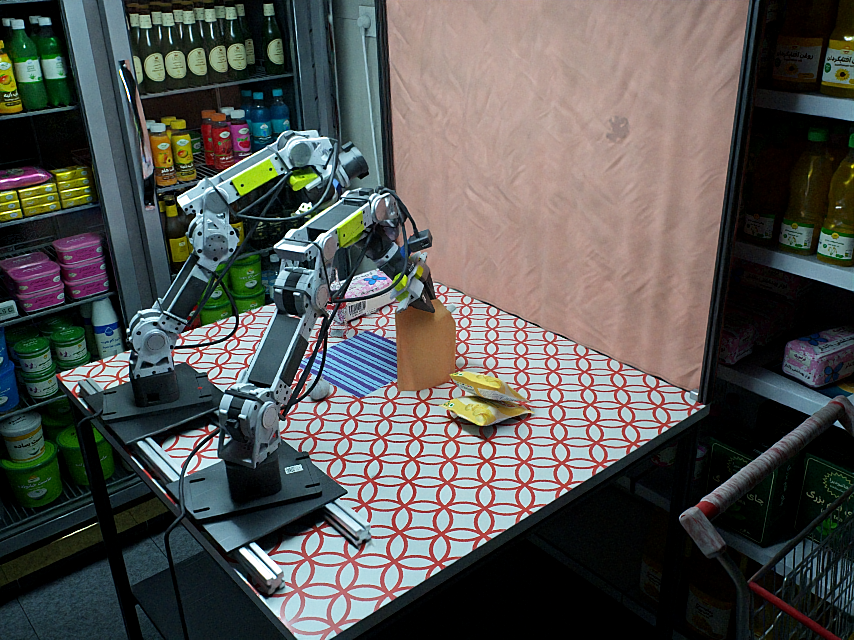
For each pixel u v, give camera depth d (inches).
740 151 57.90
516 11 70.83
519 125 74.67
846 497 55.89
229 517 53.51
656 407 66.73
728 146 59.52
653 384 70.00
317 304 56.39
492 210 81.01
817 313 77.54
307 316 56.25
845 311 75.40
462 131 80.83
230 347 78.29
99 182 86.55
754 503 72.54
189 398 66.42
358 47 101.19
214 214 61.88
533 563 87.69
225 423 52.78
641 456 62.52
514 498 56.75
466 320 82.17
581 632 79.06
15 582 97.61
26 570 95.19
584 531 98.37
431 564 51.15
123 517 101.28
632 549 95.36
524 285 80.46
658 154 64.35
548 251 76.33
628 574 91.76
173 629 80.79
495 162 78.64
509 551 89.45
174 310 63.49
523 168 75.99
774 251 63.47
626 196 67.85
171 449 63.22
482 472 59.52
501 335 79.00
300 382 56.57
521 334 79.08
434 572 50.52
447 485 58.26
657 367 70.88
